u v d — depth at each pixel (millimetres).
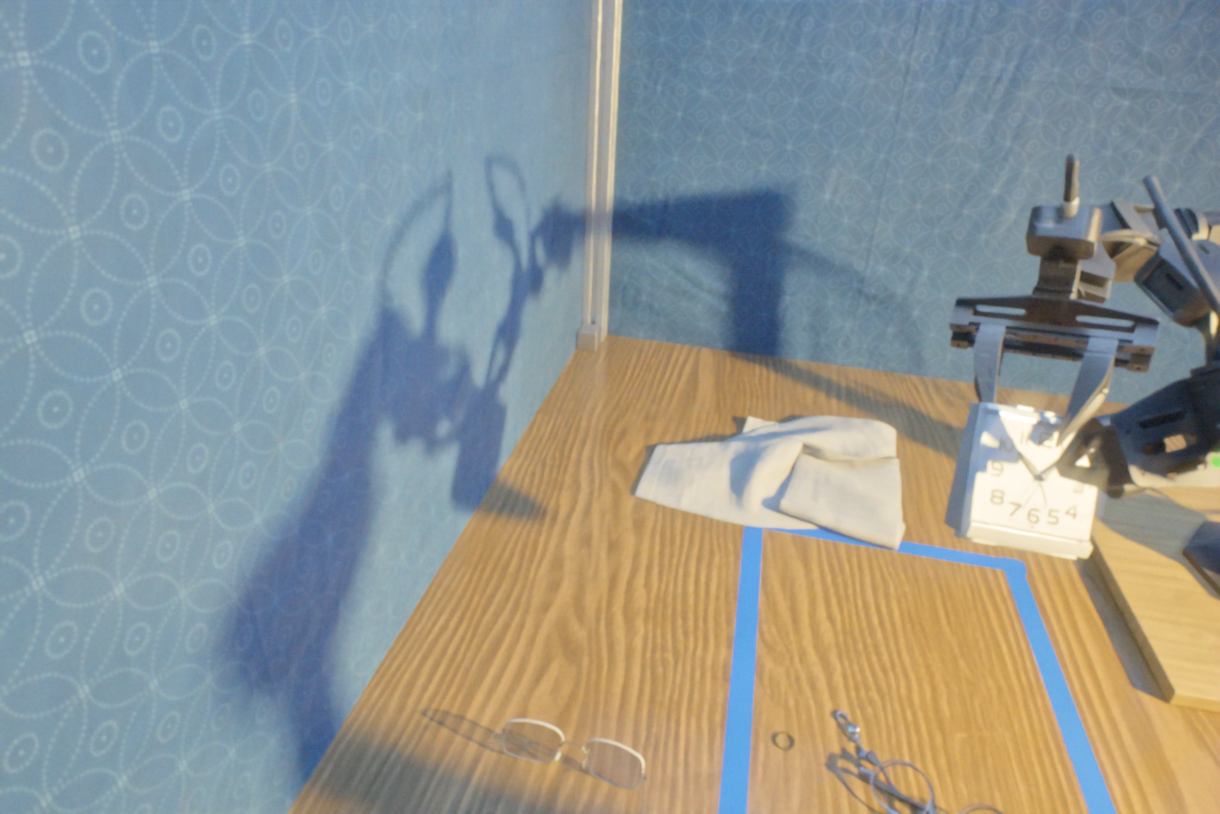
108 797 402
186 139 391
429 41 640
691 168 1249
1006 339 648
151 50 361
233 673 496
